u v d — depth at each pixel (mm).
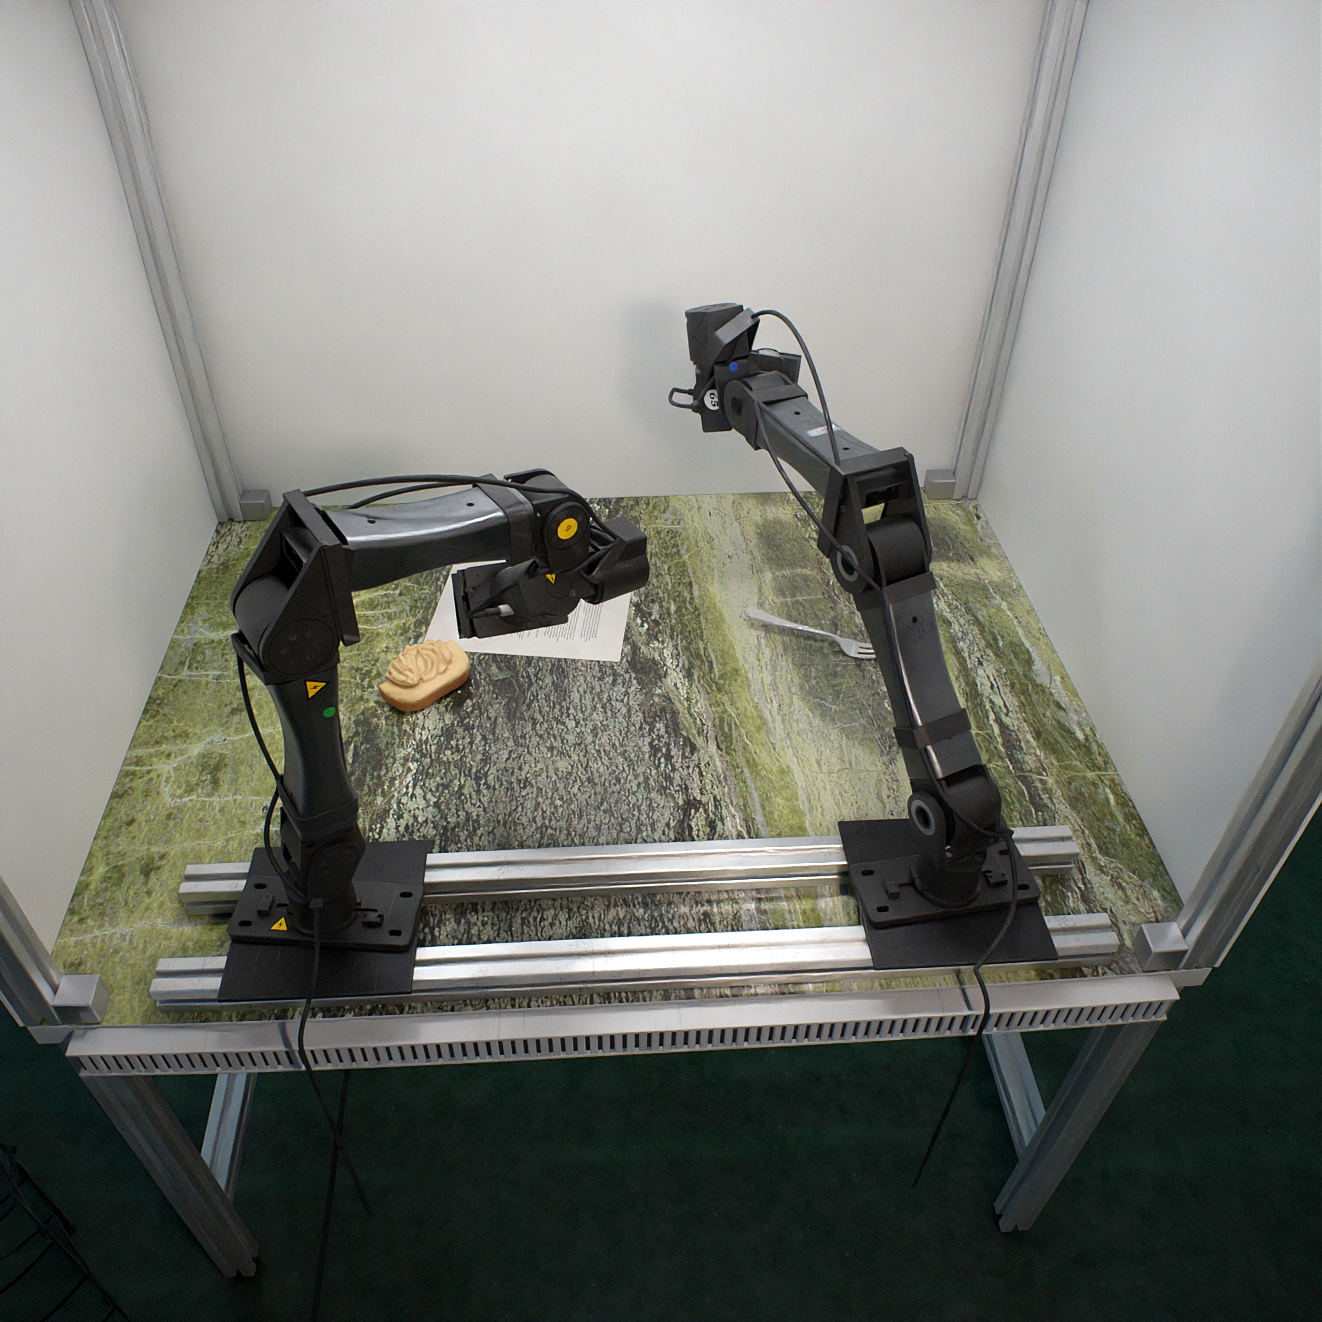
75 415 1259
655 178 1476
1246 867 1023
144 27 1313
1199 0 1088
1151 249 1210
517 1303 1583
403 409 1683
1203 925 1088
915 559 1068
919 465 1803
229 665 1497
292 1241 1646
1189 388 1150
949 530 1738
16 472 1119
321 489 888
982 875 1168
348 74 1366
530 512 946
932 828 1077
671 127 1433
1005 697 1450
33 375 1158
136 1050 1074
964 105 1431
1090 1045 1322
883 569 1053
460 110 1404
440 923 1185
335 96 1382
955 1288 1594
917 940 1115
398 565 897
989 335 1614
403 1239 1651
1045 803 1312
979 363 1669
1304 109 938
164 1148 1298
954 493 1796
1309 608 965
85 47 1289
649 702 1443
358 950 1106
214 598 1607
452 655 1464
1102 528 1367
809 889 1218
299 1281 1602
